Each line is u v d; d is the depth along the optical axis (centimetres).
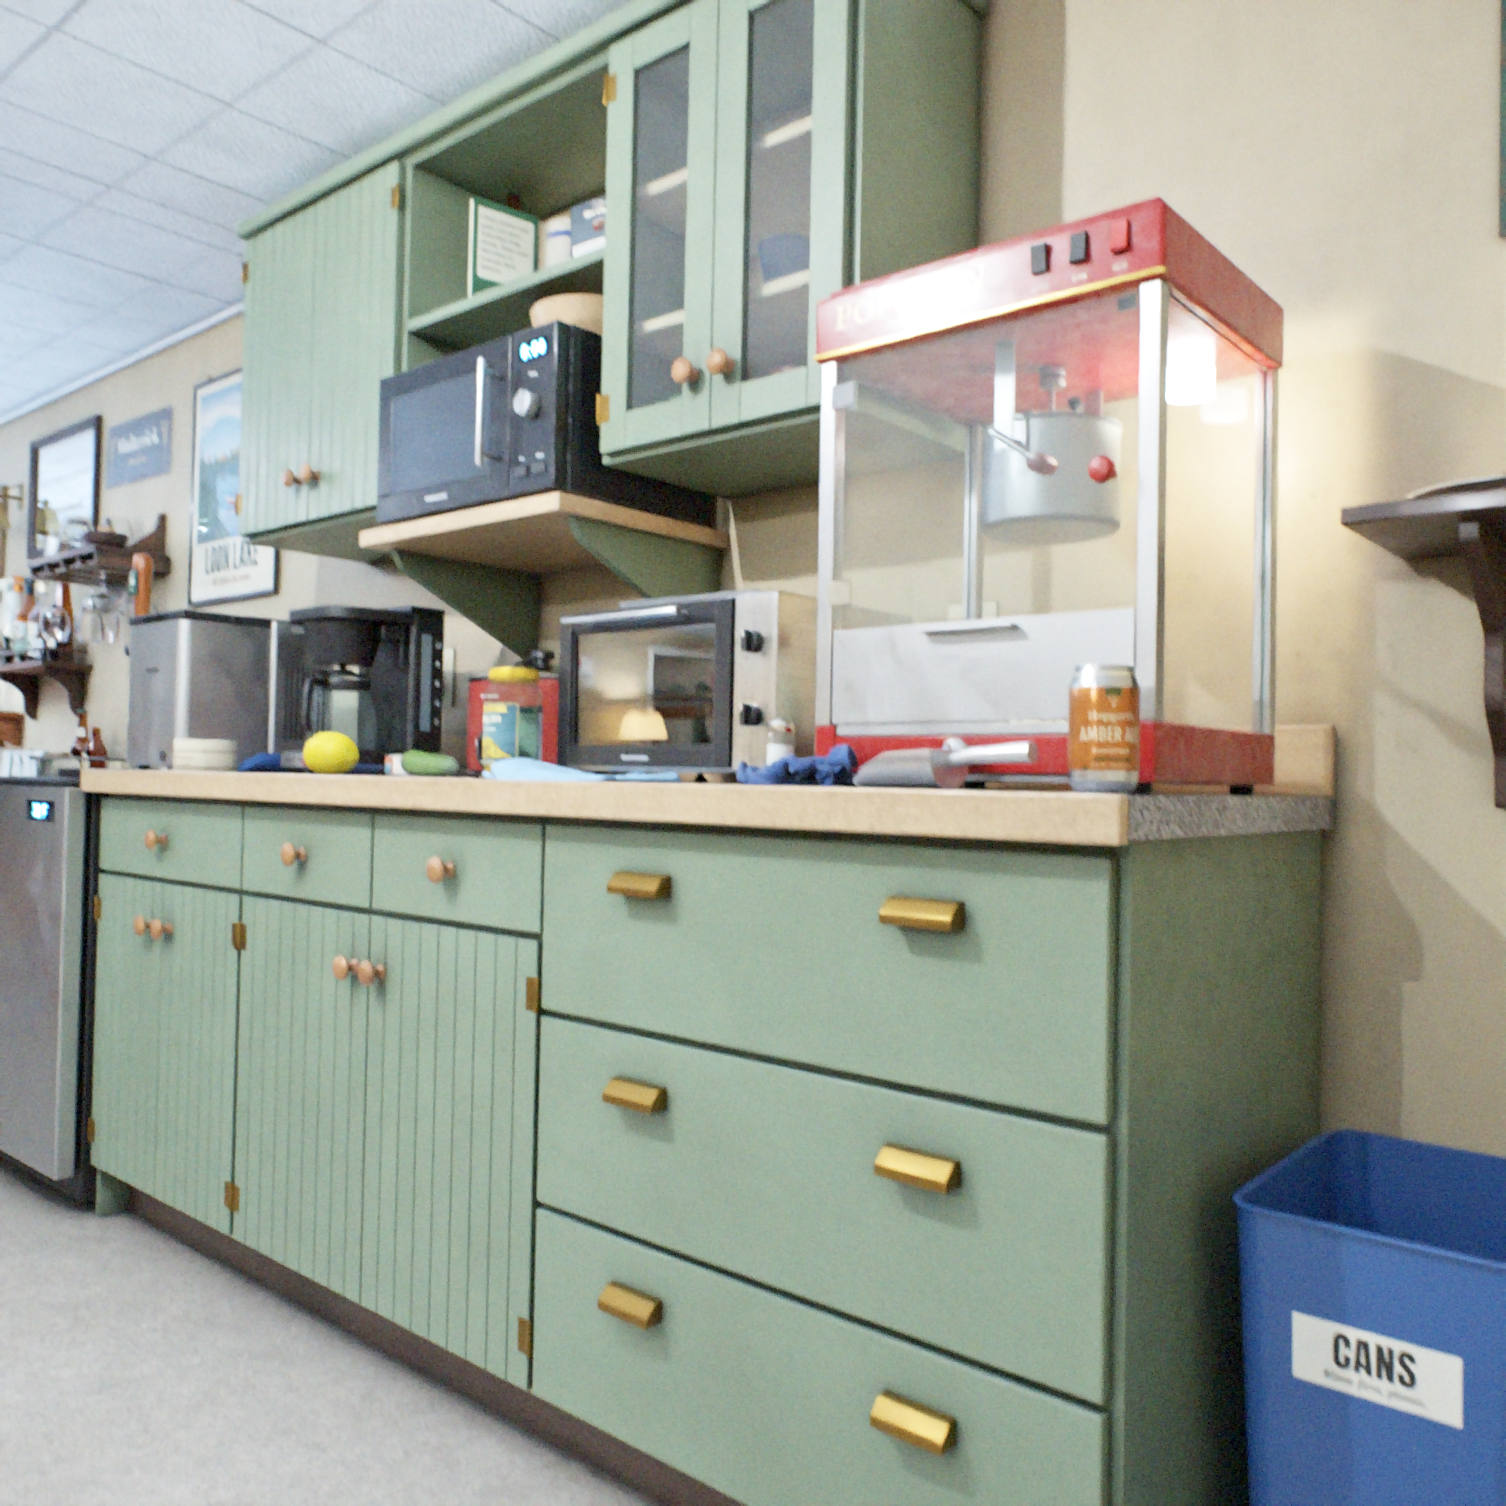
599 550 204.5
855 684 149.8
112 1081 247.9
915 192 180.0
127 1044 244.0
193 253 312.6
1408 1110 151.1
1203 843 127.1
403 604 292.0
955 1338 122.3
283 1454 168.1
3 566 458.2
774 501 219.1
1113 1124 114.4
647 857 152.0
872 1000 129.9
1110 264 129.0
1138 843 115.2
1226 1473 132.3
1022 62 189.6
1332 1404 115.2
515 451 204.8
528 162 238.5
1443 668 150.0
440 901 179.1
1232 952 133.4
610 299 199.2
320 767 207.3
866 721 148.6
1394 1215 143.7
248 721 251.5
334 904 200.7
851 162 171.1
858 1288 130.0
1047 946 117.1
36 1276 225.0
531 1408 175.0
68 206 287.8
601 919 157.0
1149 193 175.8
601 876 157.2
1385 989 153.1
